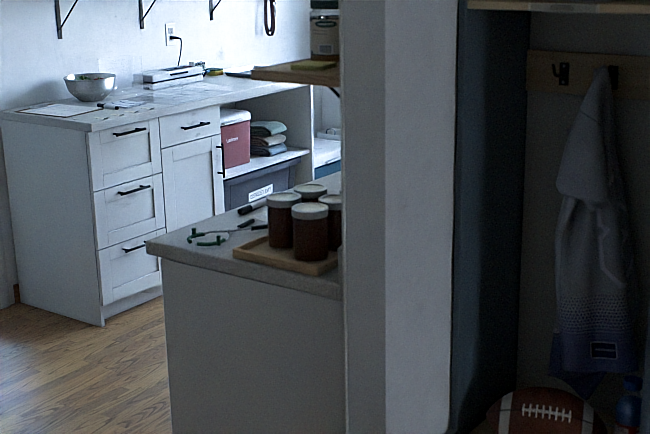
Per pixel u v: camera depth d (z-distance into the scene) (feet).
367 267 6.754
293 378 7.440
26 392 12.063
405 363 7.105
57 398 11.891
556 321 7.915
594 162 7.251
